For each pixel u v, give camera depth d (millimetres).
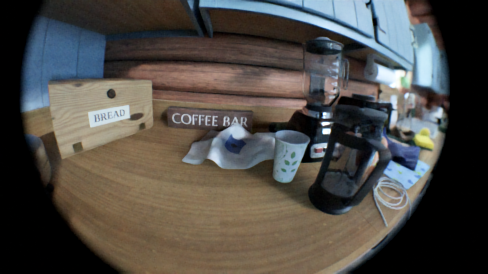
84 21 309
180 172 283
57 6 140
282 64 674
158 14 400
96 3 231
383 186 170
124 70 592
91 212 93
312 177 278
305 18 337
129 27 488
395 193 128
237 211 190
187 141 449
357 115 153
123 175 217
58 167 125
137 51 593
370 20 337
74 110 208
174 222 147
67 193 90
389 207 104
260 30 554
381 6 337
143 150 340
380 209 112
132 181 210
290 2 308
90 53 454
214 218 170
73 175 139
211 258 96
